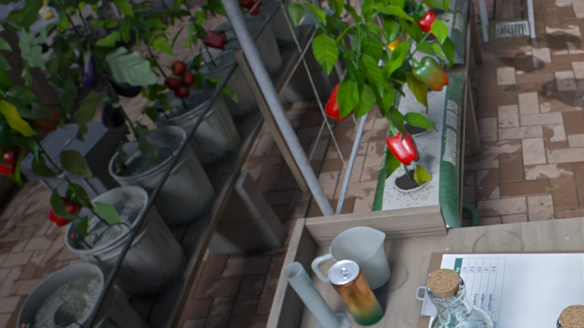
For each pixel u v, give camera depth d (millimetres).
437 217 1082
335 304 1014
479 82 3063
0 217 2490
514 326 967
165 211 1658
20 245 2320
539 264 1061
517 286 1027
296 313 976
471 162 2569
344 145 2710
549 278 1037
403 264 1077
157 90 1619
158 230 1463
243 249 2211
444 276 701
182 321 1980
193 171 1676
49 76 1210
